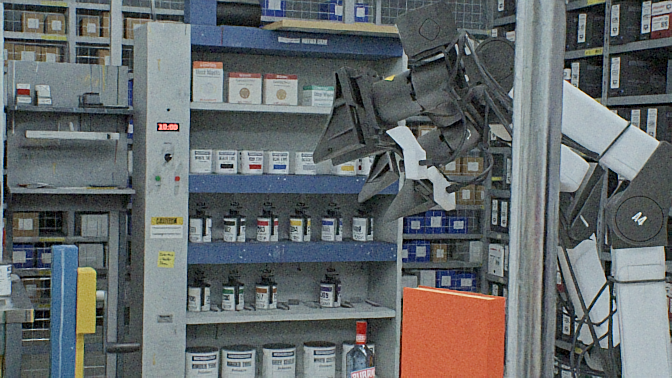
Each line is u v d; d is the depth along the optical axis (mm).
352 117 1351
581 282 1763
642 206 1289
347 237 5707
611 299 1368
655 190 1286
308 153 5437
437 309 1448
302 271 5763
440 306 1444
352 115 1352
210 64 5243
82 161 5371
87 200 5389
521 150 636
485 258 6086
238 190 5213
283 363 5455
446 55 1330
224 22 5288
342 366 5660
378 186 1614
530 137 633
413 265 8615
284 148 5693
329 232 5553
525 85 633
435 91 1333
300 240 5497
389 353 5599
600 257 5005
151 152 5061
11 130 5255
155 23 5036
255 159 5348
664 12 4577
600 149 1312
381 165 1640
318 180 5345
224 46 5172
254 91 5379
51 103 5169
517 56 638
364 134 1431
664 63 4896
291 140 5703
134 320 5340
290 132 5699
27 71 5264
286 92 5417
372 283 5834
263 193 5668
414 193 1678
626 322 1319
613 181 5234
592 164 1737
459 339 1423
